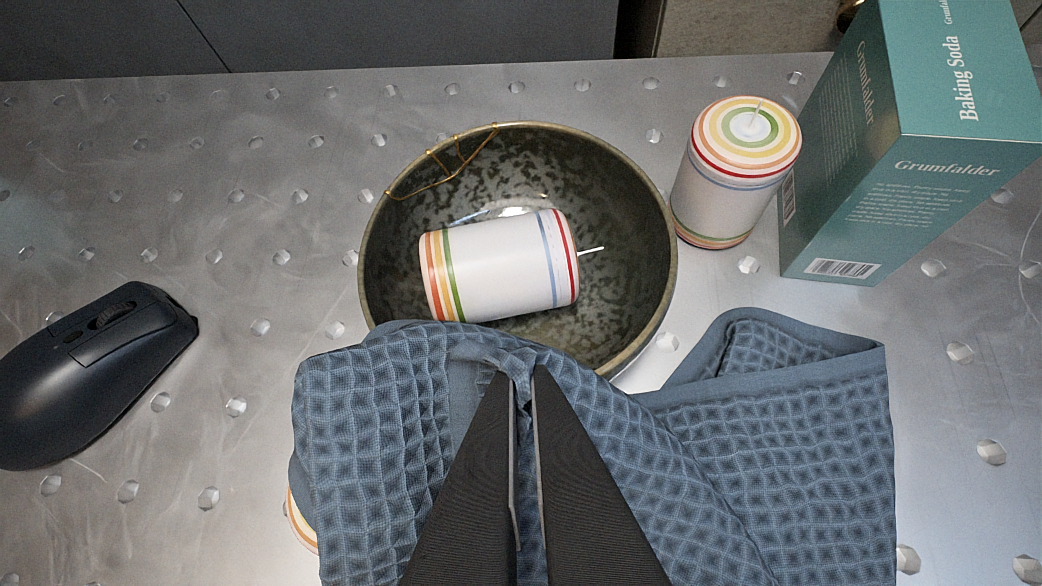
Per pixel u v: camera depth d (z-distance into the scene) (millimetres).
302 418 196
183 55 594
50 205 388
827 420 242
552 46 536
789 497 227
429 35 538
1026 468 242
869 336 277
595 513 117
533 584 200
